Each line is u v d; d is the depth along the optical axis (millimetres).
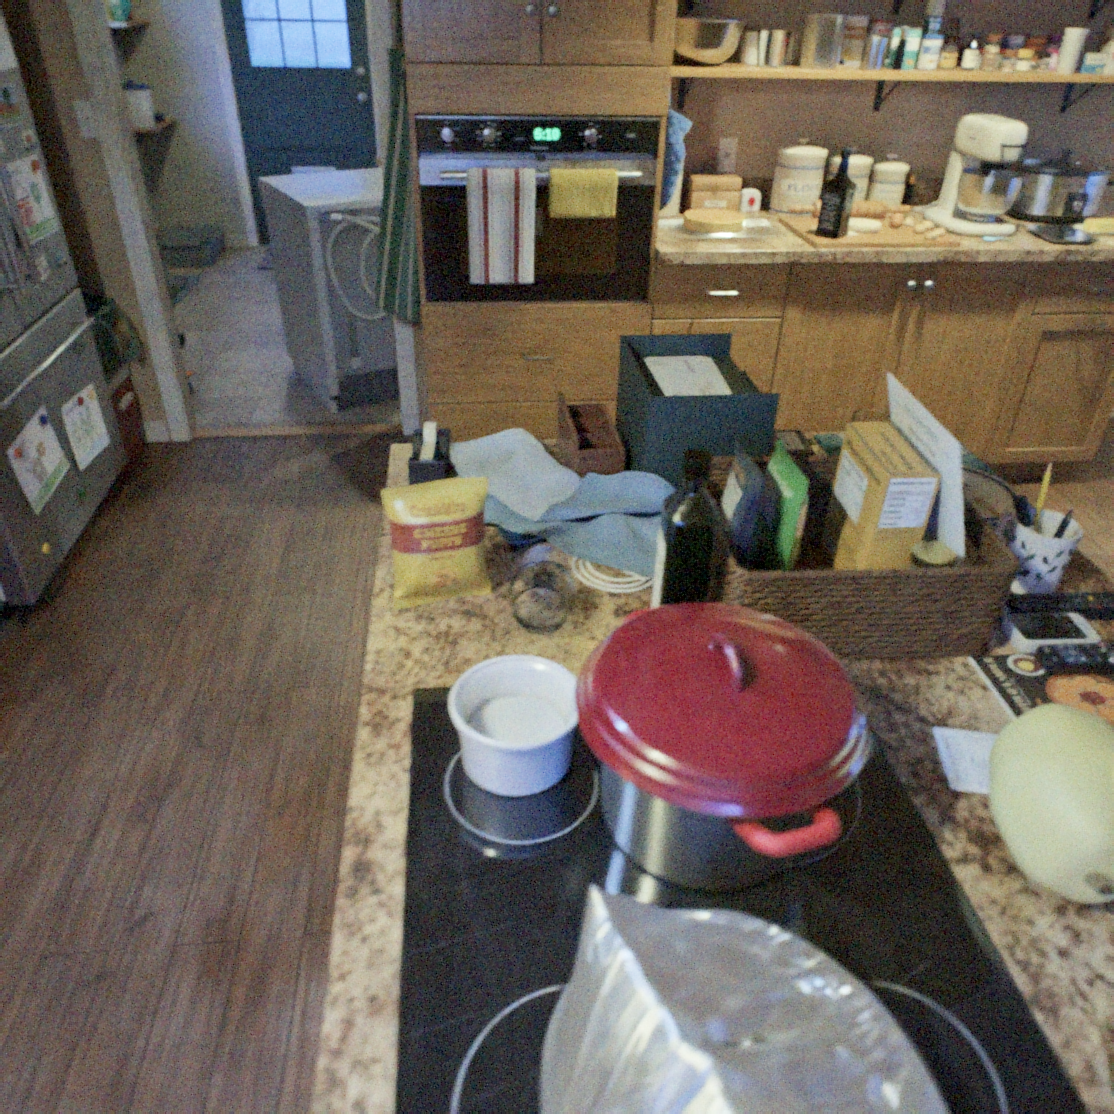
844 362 3096
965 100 3237
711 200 3167
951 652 1127
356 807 908
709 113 3170
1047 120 3307
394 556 1146
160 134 5761
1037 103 3269
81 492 2852
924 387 3184
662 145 2654
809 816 750
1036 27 3128
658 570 1078
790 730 749
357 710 2336
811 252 2836
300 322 3930
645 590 1240
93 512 2959
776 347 3031
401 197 2905
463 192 2649
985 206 2979
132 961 1734
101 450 3015
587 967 657
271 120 5790
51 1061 1573
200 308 5050
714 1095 545
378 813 902
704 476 994
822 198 2839
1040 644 1128
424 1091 674
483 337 2902
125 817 2026
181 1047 1598
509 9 2409
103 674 2432
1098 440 3382
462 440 3099
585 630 1161
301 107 5767
